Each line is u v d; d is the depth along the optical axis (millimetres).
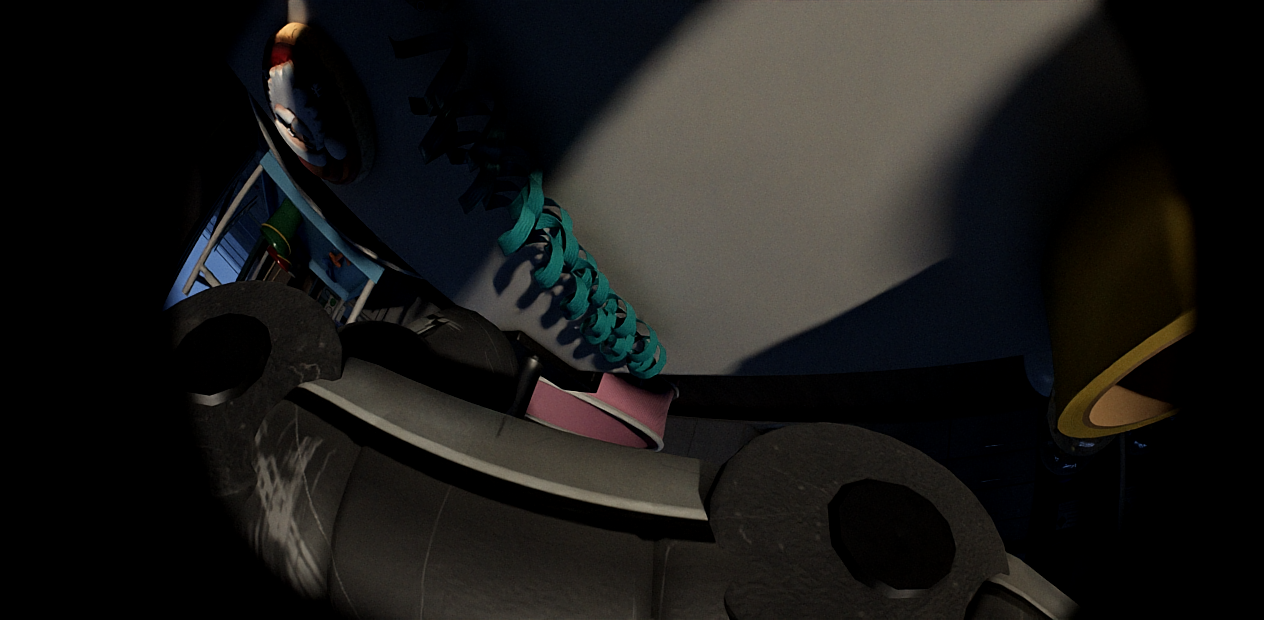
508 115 106
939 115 71
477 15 77
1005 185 77
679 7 70
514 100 101
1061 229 72
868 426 2059
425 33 82
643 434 838
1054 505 1228
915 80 67
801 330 160
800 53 72
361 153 124
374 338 57
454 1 73
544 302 205
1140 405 59
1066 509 1115
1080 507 1067
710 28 73
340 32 79
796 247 122
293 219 712
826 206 106
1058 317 74
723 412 2734
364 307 2100
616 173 117
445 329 69
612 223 137
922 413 1964
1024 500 1208
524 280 191
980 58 55
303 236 895
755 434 2602
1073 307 64
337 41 83
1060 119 54
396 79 99
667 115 96
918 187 90
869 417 2152
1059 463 1140
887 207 99
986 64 55
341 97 97
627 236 141
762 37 72
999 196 80
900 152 84
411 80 99
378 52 88
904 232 103
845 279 128
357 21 76
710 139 99
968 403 1812
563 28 79
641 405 623
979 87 61
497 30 81
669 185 116
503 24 80
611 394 583
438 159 130
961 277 109
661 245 140
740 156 101
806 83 78
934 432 1797
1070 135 55
